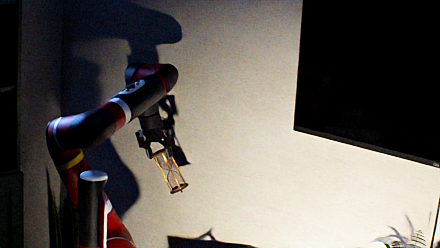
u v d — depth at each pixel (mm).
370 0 2815
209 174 3464
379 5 2797
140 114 3146
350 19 2873
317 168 3128
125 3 3636
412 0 2718
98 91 3815
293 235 3238
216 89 3381
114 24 3695
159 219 3680
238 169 3365
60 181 4071
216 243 3491
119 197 3822
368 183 3000
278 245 3290
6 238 3435
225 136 3384
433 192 2843
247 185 3347
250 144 3310
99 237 2702
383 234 2988
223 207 3441
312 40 2981
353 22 2868
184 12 3433
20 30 3313
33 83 3855
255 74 3250
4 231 3422
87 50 3826
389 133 2838
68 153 2858
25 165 3909
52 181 4042
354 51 2881
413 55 2743
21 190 3437
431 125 2736
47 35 3861
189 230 3577
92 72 3824
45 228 4063
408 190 2902
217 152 3422
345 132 2946
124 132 3744
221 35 3329
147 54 3593
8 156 3451
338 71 2931
